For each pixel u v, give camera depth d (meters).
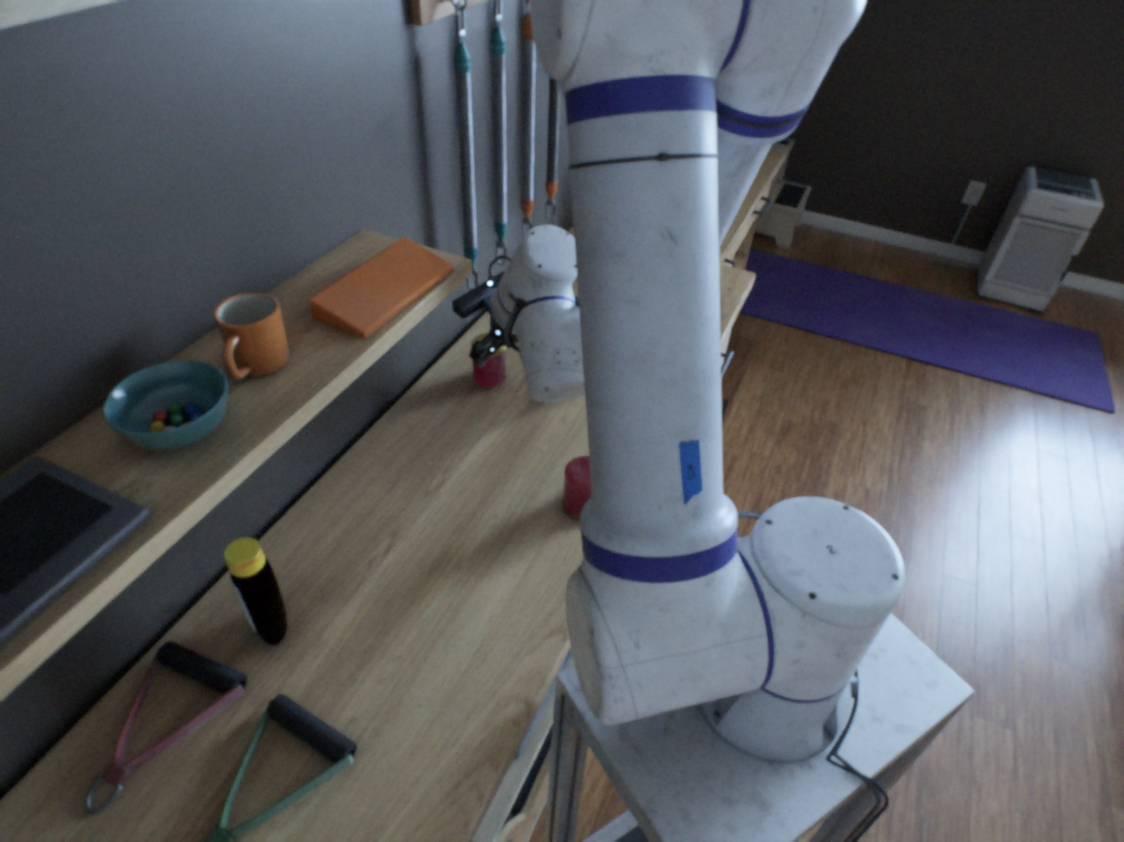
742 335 3.119
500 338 1.260
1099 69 3.025
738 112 0.677
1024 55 3.107
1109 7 2.894
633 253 0.598
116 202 0.746
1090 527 2.373
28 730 0.846
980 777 1.746
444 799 0.844
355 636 0.998
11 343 0.692
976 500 2.443
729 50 0.595
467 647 0.993
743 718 0.843
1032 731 1.839
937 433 2.694
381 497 1.190
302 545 1.110
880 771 0.865
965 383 2.933
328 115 0.991
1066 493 2.487
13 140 0.638
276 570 1.074
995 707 1.884
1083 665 1.987
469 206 1.313
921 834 1.643
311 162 0.990
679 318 0.613
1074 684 1.943
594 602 0.697
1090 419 2.796
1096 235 3.393
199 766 0.859
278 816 0.822
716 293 0.640
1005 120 3.278
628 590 0.675
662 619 0.673
